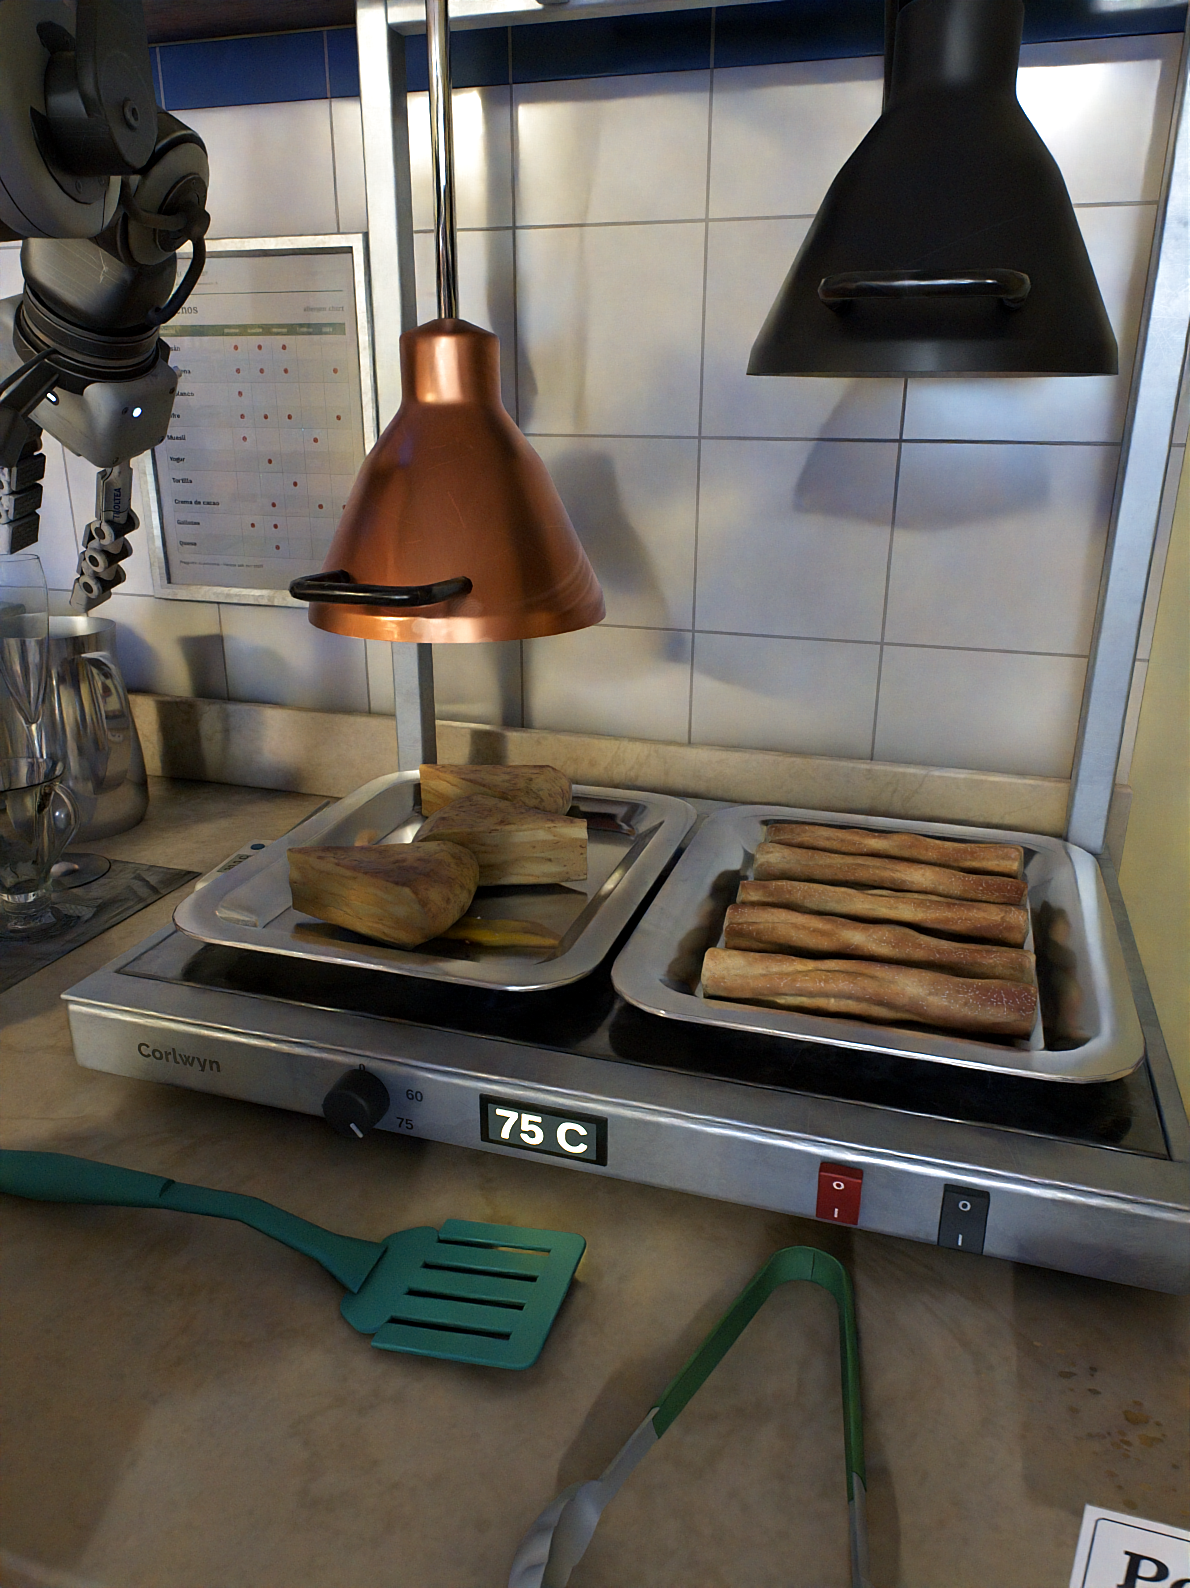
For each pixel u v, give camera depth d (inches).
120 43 16.28
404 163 30.41
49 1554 14.24
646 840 29.57
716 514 34.83
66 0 31.58
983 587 33.18
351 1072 21.10
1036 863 28.35
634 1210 20.31
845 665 35.12
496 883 27.63
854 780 34.96
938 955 22.46
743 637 35.81
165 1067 22.75
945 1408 16.37
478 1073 20.43
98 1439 15.81
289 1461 15.50
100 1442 15.77
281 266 36.28
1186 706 32.75
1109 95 28.55
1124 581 27.89
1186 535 31.35
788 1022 20.55
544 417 35.48
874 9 29.42
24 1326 17.72
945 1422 16.14
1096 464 31.28
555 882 27.83
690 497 34.91
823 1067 20.58
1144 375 26.37
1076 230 19.35
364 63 29.38
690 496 34.90
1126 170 28.94
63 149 16.34
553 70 32.18
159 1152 21.80
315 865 25.30
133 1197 19.39
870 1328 17.77
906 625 34.19
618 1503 14.94
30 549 43.01
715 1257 19.21
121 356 22.44
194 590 40.75
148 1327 17.71
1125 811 32.83
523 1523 14.67
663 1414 15.74
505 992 23.11
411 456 23.23
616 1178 21.14
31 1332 17.61
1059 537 32.14
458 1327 17.39
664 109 31.69
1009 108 19.06
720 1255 19.26
